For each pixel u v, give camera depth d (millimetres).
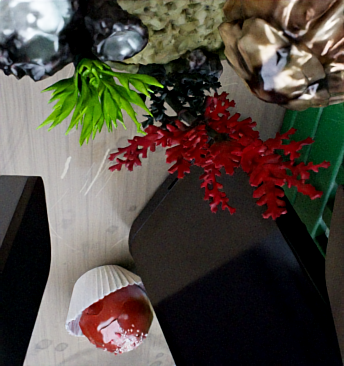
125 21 189
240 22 182
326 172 322
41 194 122
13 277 104
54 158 313
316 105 191
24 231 110
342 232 116
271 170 189
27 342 115
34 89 279
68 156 315
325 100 187
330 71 179
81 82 202
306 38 174
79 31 198
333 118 305
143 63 231
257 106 339
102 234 370
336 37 172
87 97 191
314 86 183
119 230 373
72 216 349
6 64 192
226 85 319
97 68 198
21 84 274
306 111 326
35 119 291
